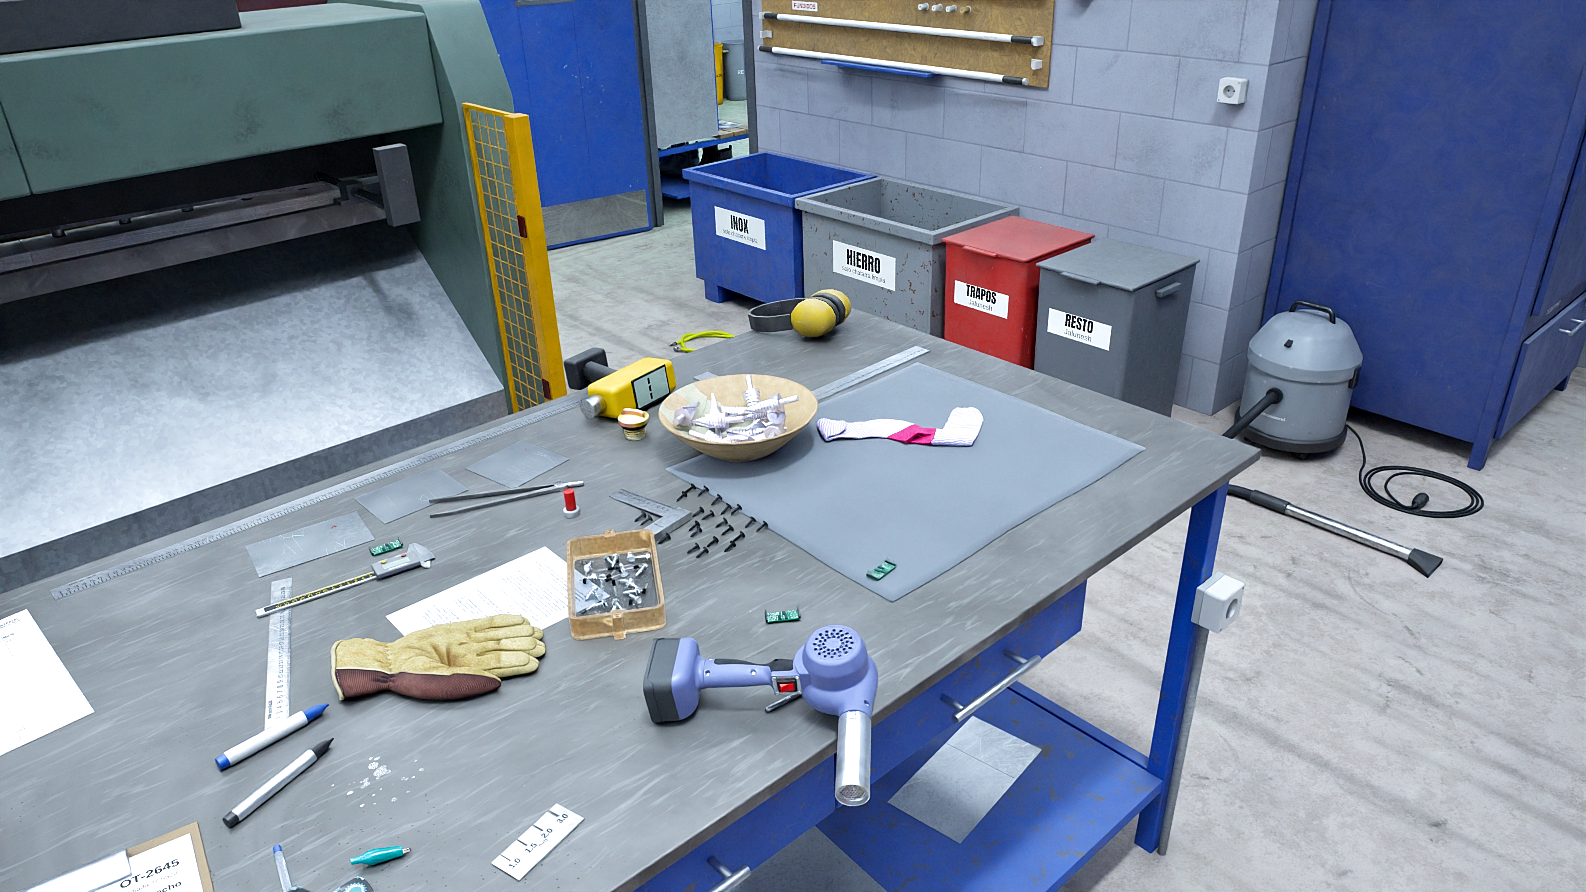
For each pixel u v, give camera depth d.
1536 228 3.108
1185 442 1.759
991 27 3.965
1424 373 3.483
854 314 2.319
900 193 4.531
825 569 1.464
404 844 1.058
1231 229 3.547
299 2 4.912
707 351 2.158
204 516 2.977
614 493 1.659
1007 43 3.936
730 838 1.153
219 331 3.204
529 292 3.438
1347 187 3.469
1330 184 3.506
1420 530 3.143
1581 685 2.527
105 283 3.138
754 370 2.068
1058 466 1.693
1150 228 3.769
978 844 1.918
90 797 1.122
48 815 1.101
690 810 1.088
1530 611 2.786
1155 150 3.655
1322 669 2.610
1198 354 3.794
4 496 2.740
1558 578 2.910
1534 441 3.607
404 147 2.914
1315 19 3.387
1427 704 2.488
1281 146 3.516
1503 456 3.522
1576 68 2.907
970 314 3.855
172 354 3.110
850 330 2.237
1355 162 3.424
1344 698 2.516
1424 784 2.271
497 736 1.191
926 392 1.950
